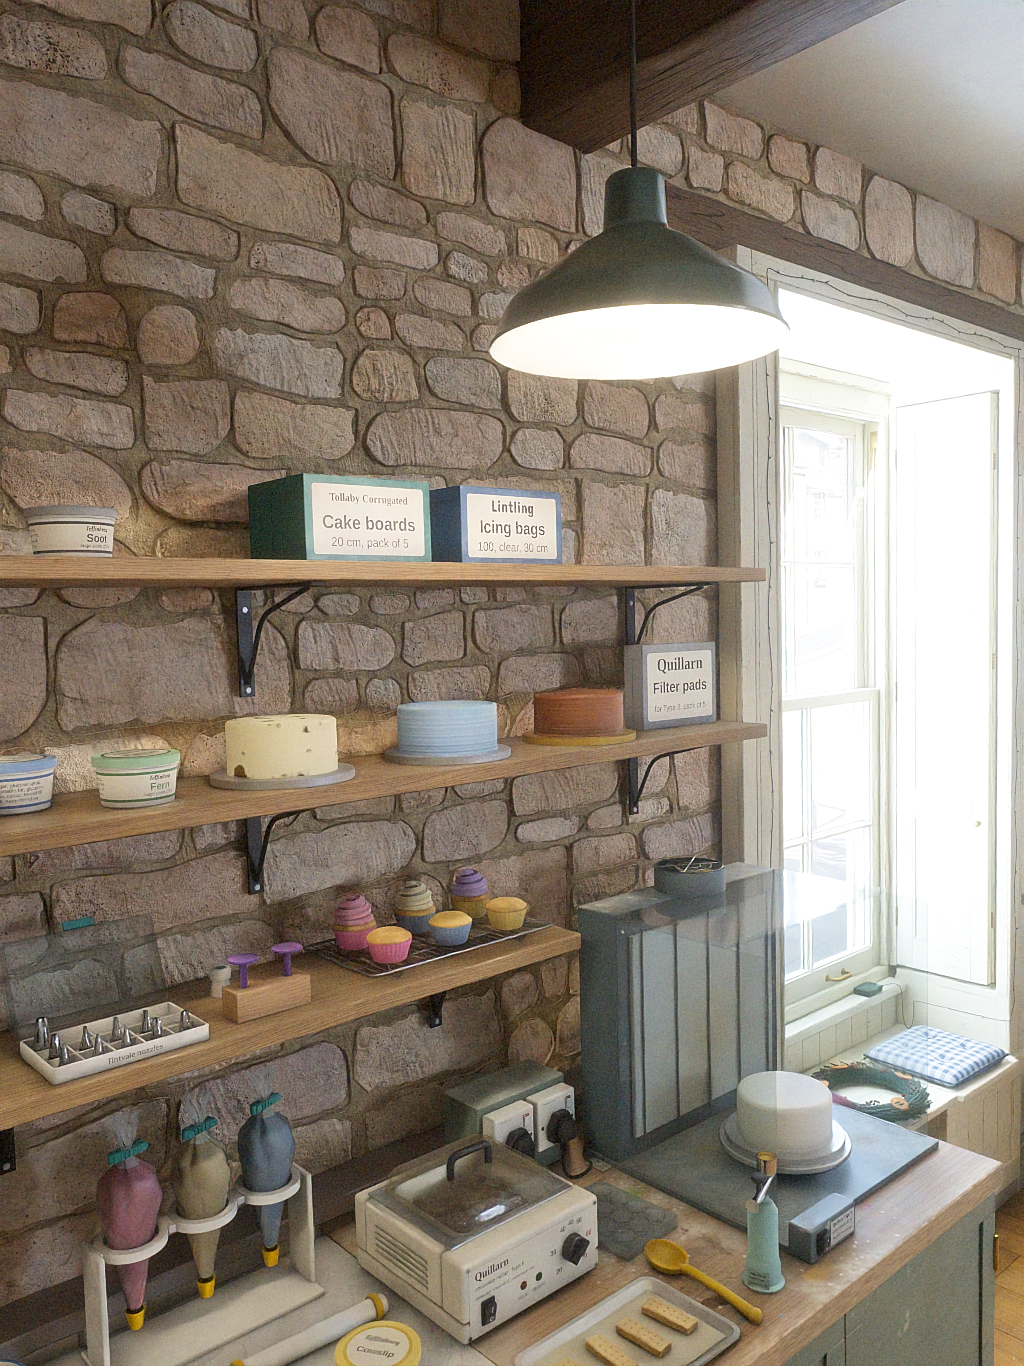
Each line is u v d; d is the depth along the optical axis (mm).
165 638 1554
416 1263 1447
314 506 1470
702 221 2308
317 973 1604
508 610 1980
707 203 2316
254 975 1602
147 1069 1288
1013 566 3188
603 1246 1613
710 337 1377
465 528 1645
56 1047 1284
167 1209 1587
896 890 3543
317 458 1705
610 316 1383
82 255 1458
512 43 1932
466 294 1898
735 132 2372
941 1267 1727
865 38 2120
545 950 1719
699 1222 1669
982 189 2908
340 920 1641
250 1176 1480
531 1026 2065
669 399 2269
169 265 1533
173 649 1561
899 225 2833
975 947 3352
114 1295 1454
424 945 1727
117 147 1486
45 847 1200
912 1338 1672
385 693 1807
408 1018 1873
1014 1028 3325
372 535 1532
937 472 3344
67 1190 1484
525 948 1697
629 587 2162
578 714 1833
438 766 1611
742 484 2321
